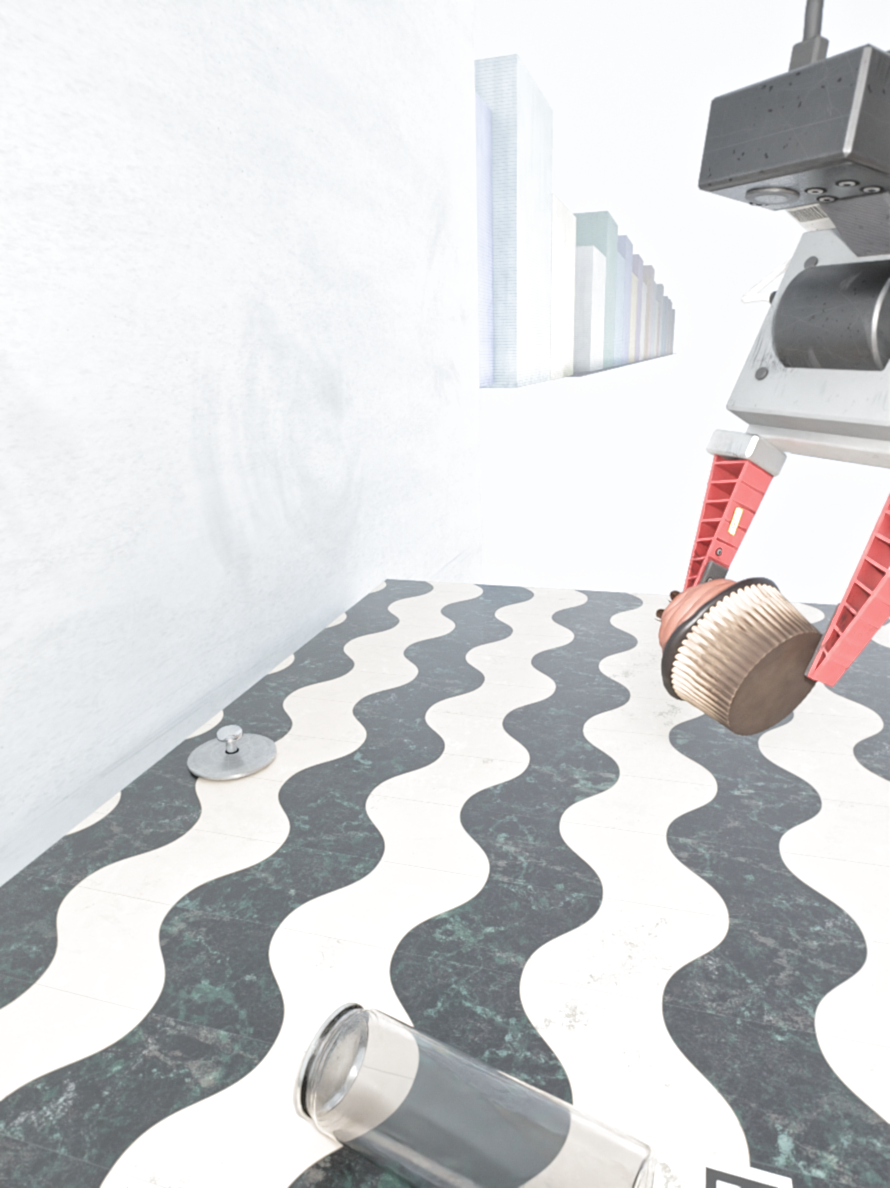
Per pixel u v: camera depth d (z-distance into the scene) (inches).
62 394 26.72
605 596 46.44
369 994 17.93
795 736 29.18
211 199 33.94
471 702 32.85
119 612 30.19
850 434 12.22
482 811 25.00
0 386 24.31
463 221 68.86
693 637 12.20
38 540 26.17
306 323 42.87
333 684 35.06
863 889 20.87
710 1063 15.92
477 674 35.70
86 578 28.40
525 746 29.05
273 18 37.58
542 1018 17.14
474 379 75.65
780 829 23.60
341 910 20.70
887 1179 13.56
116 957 19.25
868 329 11.09
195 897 21.35
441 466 67.59
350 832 24.10
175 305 32.13
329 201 44.45
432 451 65.00
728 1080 15.53
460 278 69.15
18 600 25.54
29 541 25.81
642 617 42.62
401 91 53.40
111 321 28.70
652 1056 16.12
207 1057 16.40
